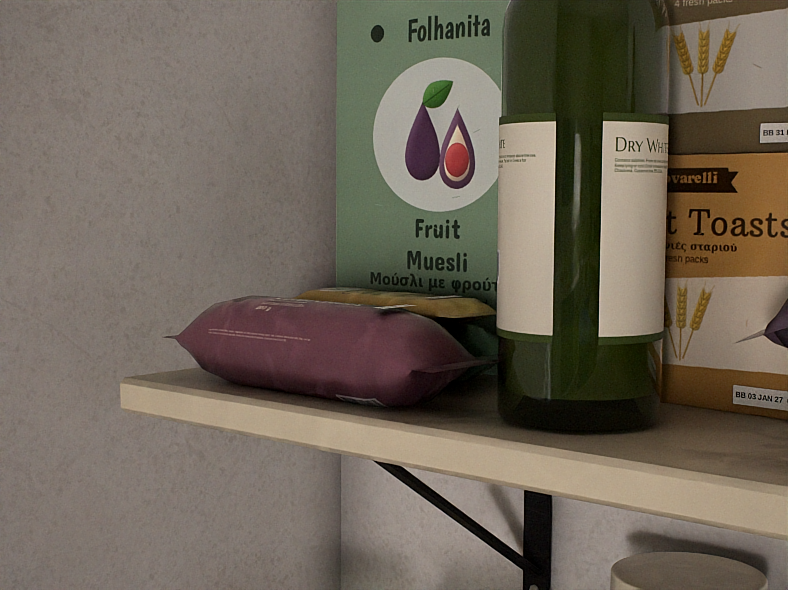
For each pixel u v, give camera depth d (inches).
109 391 30.66
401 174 29.50
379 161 29.88
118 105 30.35
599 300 21.13
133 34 30.56
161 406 26.71
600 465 19.57
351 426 23.06
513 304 21.87
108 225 30.34
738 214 23.30
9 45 28.00
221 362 26.34
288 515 35.68
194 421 26.01
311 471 36.29
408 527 35.63
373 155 29.98
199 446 32.98
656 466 19.03
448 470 21.61
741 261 23.32
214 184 32.82
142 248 31.16
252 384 26.16
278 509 35.36
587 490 19.76
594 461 19.68
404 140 29.39
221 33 32.69
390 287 29.93
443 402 24.62
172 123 31.64
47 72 28.78
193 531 33.00
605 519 31.28
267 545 35.12
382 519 36.27
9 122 28.12
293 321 24.95
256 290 34.20
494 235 28.05
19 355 28.68
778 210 22.75
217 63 32.65
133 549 31.52
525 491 32.41
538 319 21.45
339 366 23.96
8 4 27.92
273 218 34.52
